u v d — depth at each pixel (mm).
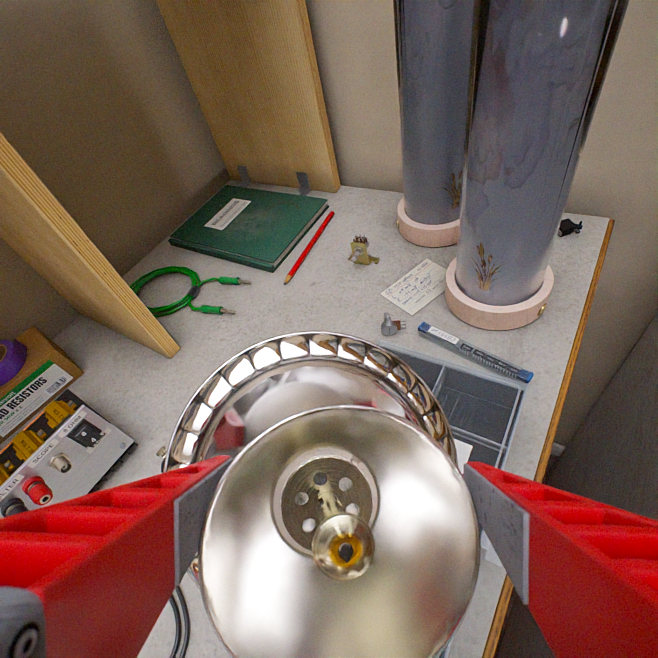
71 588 52
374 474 129
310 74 474
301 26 438
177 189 660
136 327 421
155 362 456
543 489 90
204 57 538
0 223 395
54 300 547
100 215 566
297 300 468
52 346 439
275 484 125
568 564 62
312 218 555
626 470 406
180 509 83
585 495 534
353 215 551
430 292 427
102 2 493
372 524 129
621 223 458
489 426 315
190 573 145
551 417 316
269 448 109
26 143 469
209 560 96
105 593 59
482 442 309
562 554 64
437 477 109
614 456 464
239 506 110
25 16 436
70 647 51
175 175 649
